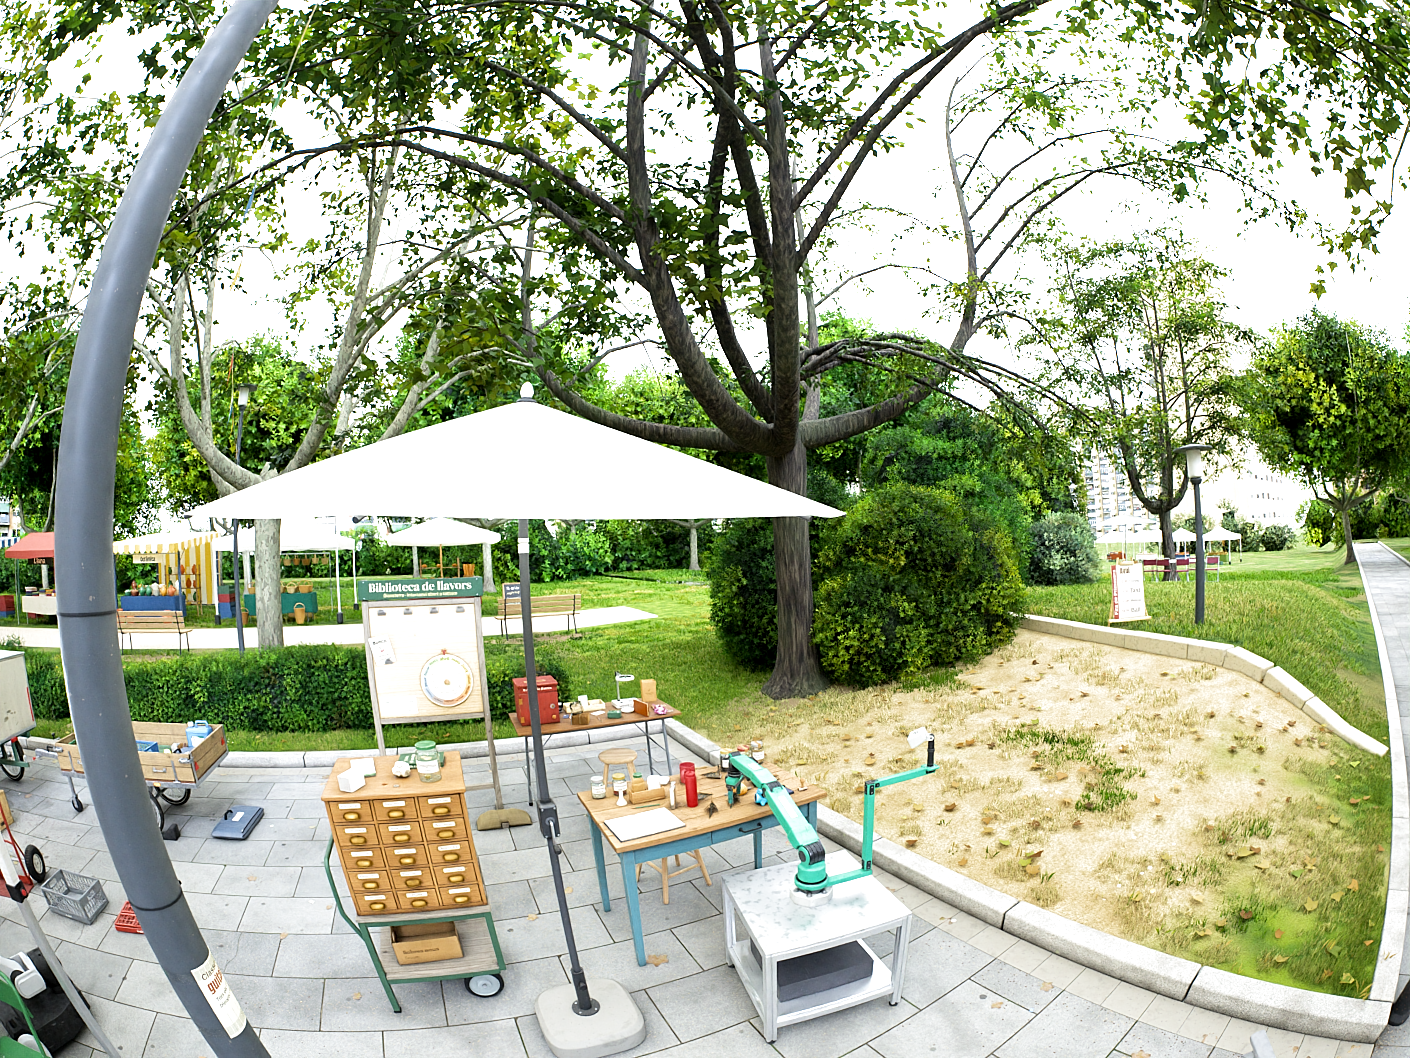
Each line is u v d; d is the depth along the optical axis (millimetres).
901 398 6681
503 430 1301
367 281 5082
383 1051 1257
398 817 1681
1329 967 810
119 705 394
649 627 11877
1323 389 13350
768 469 6437
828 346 6246
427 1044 1377
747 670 7710
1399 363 11045
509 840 3340
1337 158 1487
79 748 328
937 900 2525
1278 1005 833
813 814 2607
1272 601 5614
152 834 389
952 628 6310
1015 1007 1577
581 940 2308
